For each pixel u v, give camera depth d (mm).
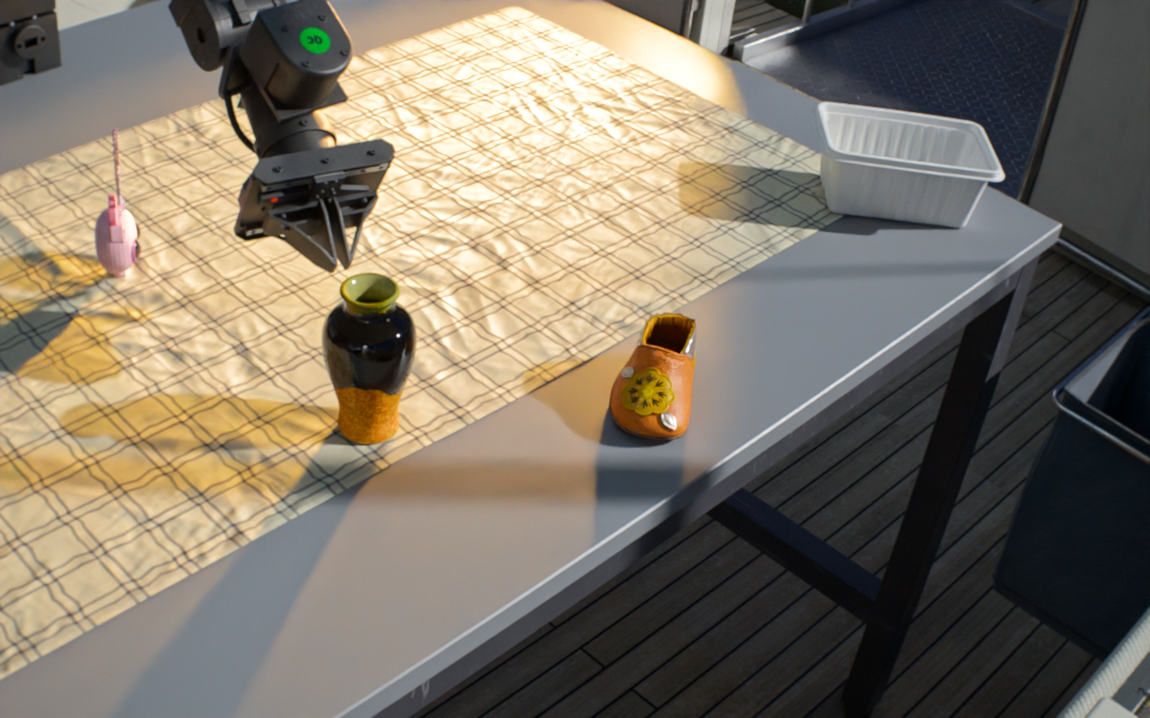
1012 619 2078
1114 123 2732
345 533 962
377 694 854
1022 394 2555
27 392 1041
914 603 1764
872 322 1241
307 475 1003
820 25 3820
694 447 1076
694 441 1082
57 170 1311
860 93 3547
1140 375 1508
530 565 956
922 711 1915
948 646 2021
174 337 1117
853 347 1206
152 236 1233
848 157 1329
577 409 1099
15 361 1070
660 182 1402
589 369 1142
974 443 1607
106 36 1565
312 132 1030
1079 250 2902
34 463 979
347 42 1005
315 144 1026
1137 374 1510
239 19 1044
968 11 4144
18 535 919
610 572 1038
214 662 855
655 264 1278
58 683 823
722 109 1552
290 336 1135
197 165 1341
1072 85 2778
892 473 2334
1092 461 1349
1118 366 1499
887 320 1246
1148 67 2626
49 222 1235
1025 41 4005
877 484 2307
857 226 1376
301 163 996
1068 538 1404
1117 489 1338
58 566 901
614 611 2019
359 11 1677
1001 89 3687
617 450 1064
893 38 3882
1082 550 1396
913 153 1436
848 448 2376
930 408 2491
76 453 993
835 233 1360
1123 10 2623
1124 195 2773
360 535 962
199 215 1268
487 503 1002
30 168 1309
